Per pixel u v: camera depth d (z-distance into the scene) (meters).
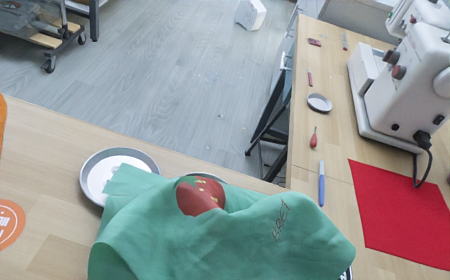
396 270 0.603
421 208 0.731
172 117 1.865
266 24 3.068
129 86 1.964
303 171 0.727
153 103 1.909
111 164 0.428
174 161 0.462
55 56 1.849
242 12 2.838
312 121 0.868
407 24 0.891
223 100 2.091
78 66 1.980
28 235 0.344
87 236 0.358
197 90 2.099
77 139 0.448
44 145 0.428
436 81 0.701
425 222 0.705
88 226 0.366
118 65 2.082
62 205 0.376
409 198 0.745
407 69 0.750
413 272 0.609
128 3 2.698
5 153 0.405
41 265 0.326
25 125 0.443
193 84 2.133
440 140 0.954
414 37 0.766
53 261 0.332
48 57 1.815
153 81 2.054
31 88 1.757
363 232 0.646
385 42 1.440
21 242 0.337
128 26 2.444
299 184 0.696
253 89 2.260
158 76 2.103
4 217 0.350
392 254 0.625
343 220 0.656
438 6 0.847
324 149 0.798
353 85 1.013
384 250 0.627
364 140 0.864
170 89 2.039
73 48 2.093
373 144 0.861
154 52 2.285
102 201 0.388
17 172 0.391
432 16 0.797
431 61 0.695
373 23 1.398
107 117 1.742
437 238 0.681
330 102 0.931
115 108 1.805
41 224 0.355
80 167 0.417
